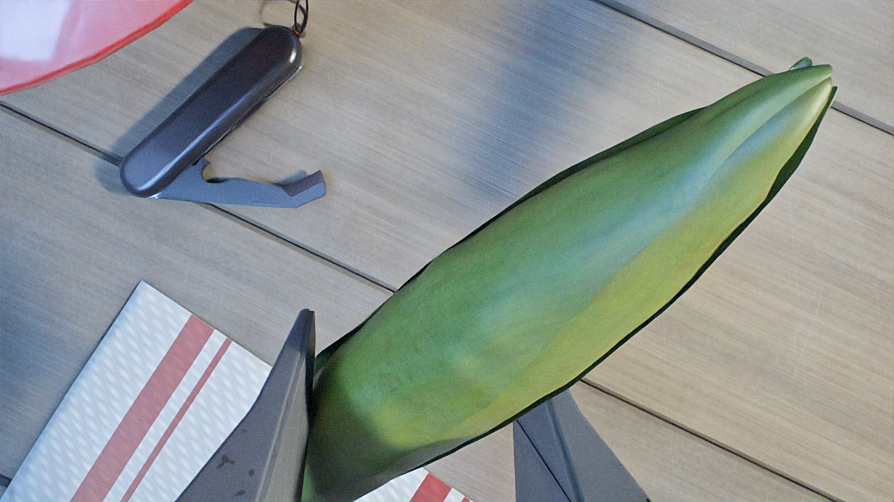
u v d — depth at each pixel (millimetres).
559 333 90
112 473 292
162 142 277
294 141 290
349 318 290
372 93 288
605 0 285
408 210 288
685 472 285
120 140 293
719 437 284
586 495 100
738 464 284
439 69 287
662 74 283
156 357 292
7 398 297
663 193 75
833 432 282
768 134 69
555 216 85
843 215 281
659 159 76
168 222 293
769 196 77
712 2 282
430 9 287
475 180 287
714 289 283
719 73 282
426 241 288
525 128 286
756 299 283
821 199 281
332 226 290
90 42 126
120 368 292
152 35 292
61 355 295
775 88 69
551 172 286
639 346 285
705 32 282
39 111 295
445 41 287
